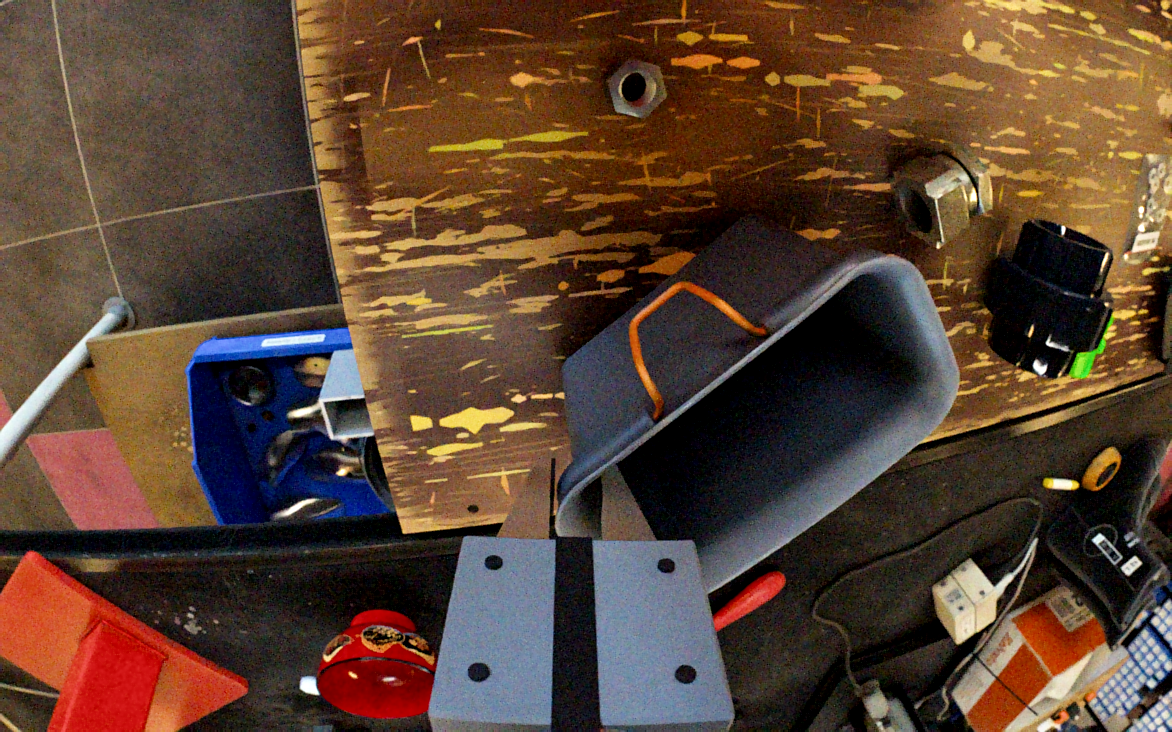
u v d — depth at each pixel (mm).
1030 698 777
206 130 939
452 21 282
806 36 318
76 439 1170
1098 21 338
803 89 335
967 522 642
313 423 1002
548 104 314
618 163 338
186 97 900
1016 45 340
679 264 378
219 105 924
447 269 350
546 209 344
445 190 326
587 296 377
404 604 503
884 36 325
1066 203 419
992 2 321
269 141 979
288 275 1111
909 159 371
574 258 362
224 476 947
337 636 461
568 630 169
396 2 271
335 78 284
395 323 360
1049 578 845
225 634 489
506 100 309
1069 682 856
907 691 871
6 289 959
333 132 297
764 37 315
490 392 397
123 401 969
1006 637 856
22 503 1219
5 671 480
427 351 373
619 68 296
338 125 296
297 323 977
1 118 798
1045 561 795
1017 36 336
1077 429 614
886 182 377
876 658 733
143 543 440
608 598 182
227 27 861
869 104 346
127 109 877
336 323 992
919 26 324
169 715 536
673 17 302
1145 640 2708
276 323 968
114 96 858
